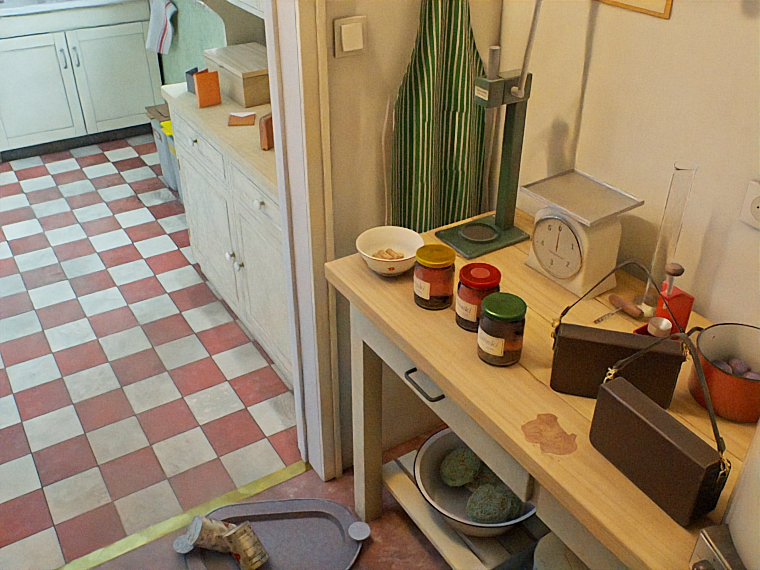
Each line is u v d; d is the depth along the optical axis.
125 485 2.297
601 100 1.654
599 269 1.606
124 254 3.471
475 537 1.948
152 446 2.437
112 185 4.096
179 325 3.002
